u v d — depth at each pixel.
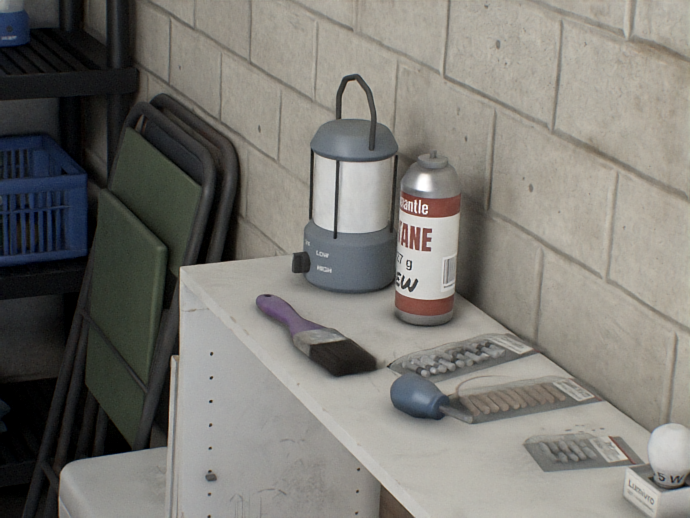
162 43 2.938
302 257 1.969
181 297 2.035
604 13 1.659
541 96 1.785
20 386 3.575
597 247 1.714
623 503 1.496
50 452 3.104
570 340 1.781
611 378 1.715
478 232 1.945
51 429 3.087
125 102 3.077
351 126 1.933
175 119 2.915
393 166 2.134
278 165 2.495
